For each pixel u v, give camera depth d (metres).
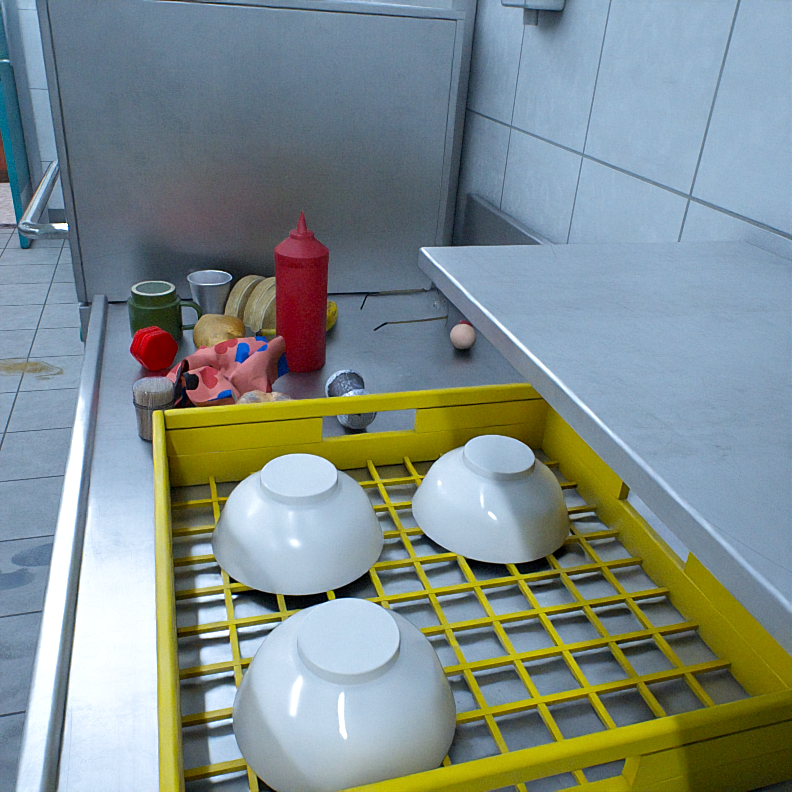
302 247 1.073
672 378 0.469
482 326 0.558
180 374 0.987
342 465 0.921
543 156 1.179
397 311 1.411
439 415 0.927
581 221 1.087
